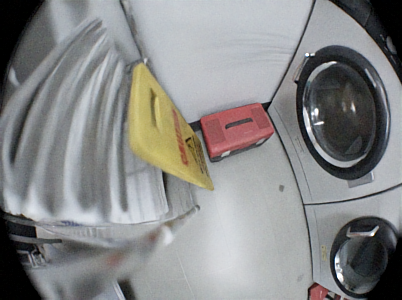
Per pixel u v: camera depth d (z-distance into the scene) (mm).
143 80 213
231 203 686
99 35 125
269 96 733
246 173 738
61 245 481
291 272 472
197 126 810
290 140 682
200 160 568
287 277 463
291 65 474
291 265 495
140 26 227
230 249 592
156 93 269
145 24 228
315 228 487
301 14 224
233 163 763
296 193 667
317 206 485
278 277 478
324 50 227
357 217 187
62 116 68
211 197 703
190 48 351
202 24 282
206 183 527
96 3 95
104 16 144
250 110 673
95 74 130
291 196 665
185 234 636
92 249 553
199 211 679
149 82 242
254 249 579
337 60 192
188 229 646
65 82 69
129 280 498
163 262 571
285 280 456
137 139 154
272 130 629
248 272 526
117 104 209
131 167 447
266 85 626
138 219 384
